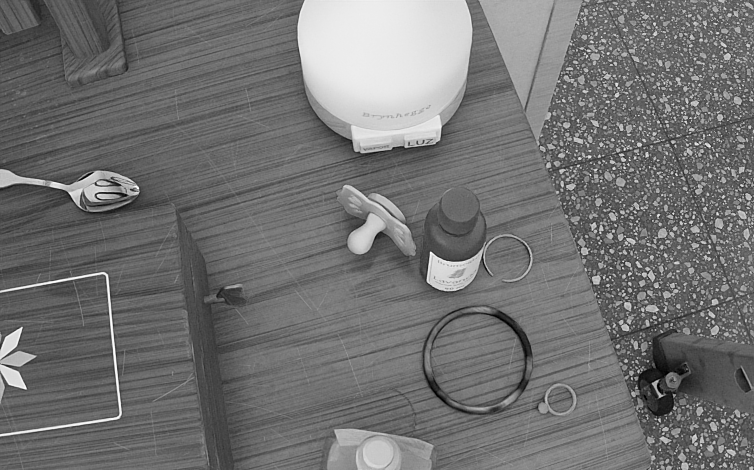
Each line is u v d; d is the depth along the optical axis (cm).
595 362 55.9
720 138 151.1
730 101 153.8
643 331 138.5
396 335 56.8
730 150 150.2
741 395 109.4
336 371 56.0
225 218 59.9
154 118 62.9
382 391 55.5
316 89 58.3
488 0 89.5
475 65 64.1
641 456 53.6
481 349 56.4
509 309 57.3
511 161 61.2
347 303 57.6
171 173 61.2
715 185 147.7
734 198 146.8
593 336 56.6
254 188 60.7
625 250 143.6
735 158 149.6
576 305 57.3
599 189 147.6
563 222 59.5
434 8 53.2
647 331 138.4
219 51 64.9
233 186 60.8
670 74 155.9
